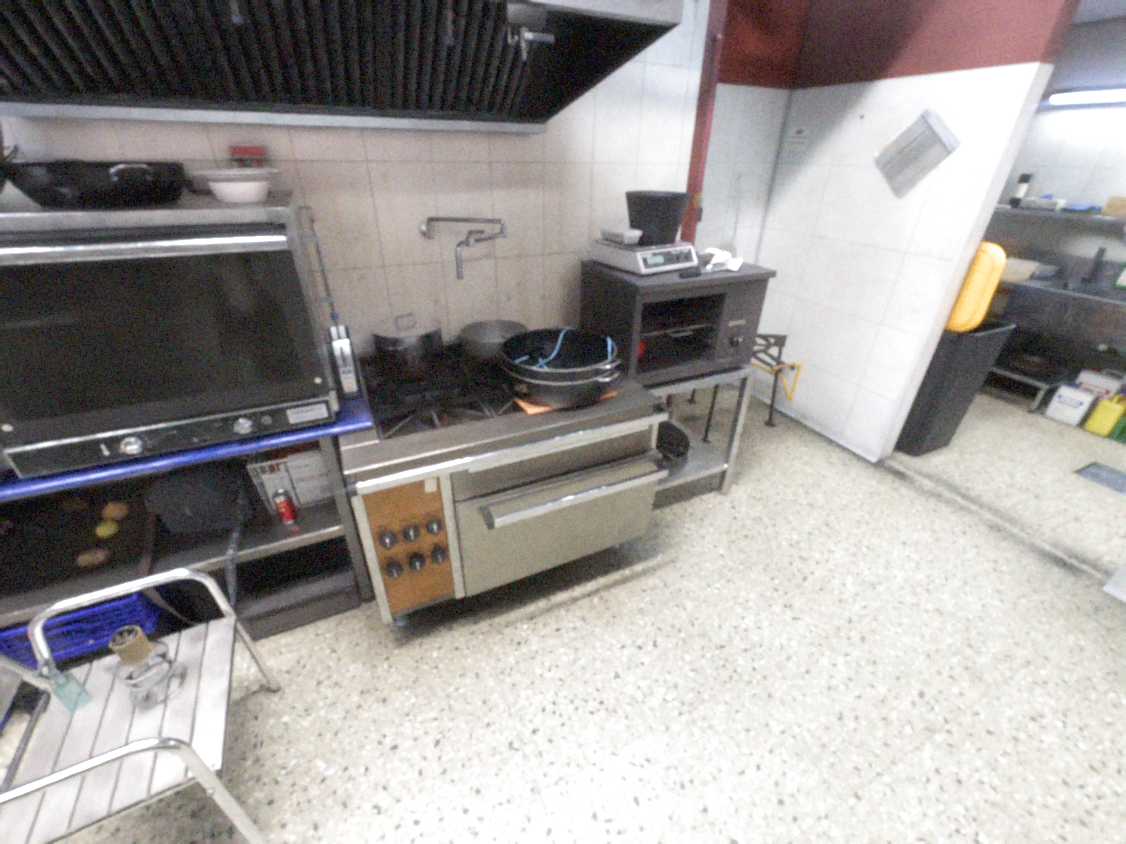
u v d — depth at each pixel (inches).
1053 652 71.95
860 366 115.21
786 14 108.31
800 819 53.37
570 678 67.17
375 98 64.79
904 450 119.31
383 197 76.33
